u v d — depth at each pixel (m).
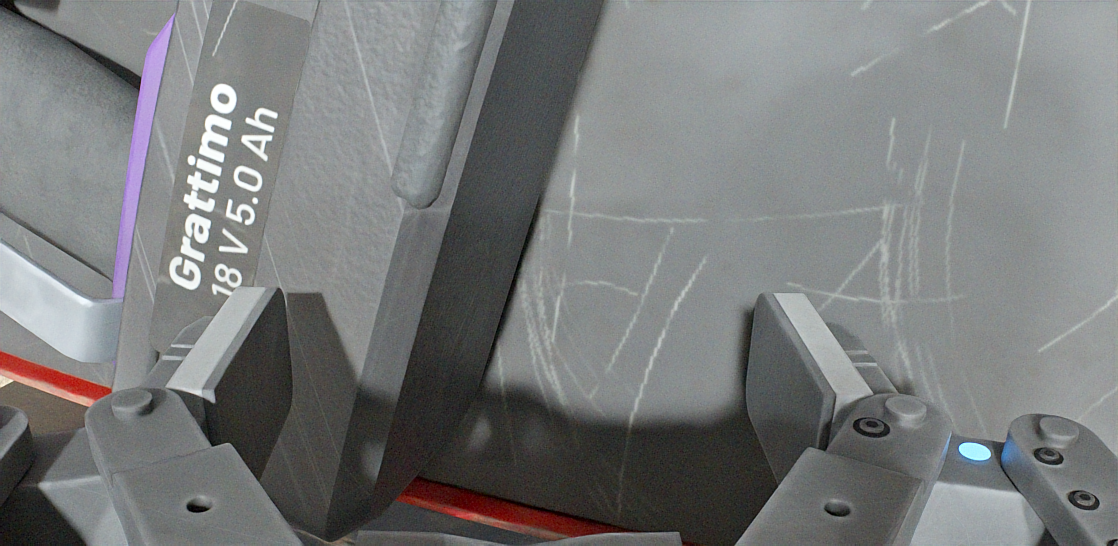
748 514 0.236
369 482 0.172
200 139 0.158
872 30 0.201
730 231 0.219
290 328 0.162
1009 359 0.212
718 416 0.231
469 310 0.196
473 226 0.174
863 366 0.132
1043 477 0.095
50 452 0.101
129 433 0.097
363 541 0.086
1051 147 0.198
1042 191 0.201
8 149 0.194
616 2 0.212
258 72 0.153
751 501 0.235
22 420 0.097
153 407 0.103
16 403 0.356
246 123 0.155
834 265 0.216
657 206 0.222
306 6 0.148
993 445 0.111
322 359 0.162
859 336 0.219
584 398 0.238
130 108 0.198
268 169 0.157
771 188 0.215
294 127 0.152
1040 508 0.095
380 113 0.148
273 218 0.157
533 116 0.186
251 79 0.153
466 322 0.197
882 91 0.204
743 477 0.234
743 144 0.214
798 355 0.126
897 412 0.106
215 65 0.154
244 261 0.162
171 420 0.100
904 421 0.105
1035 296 0.207
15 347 0.279
